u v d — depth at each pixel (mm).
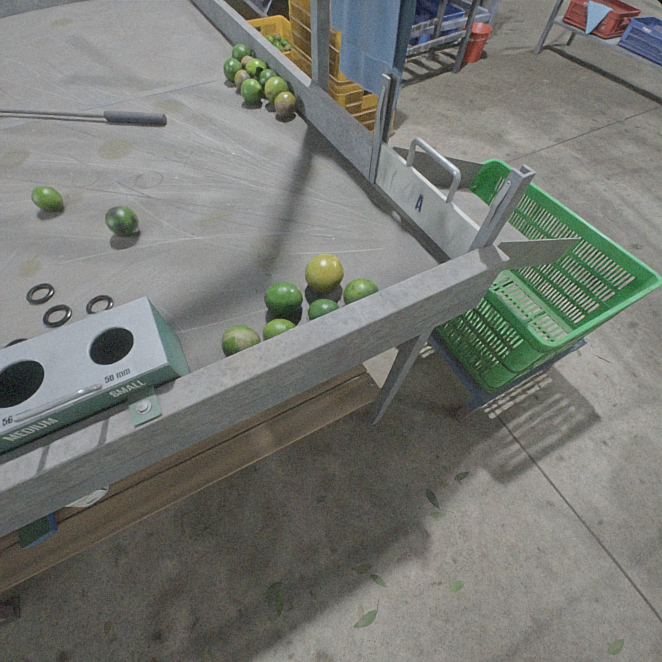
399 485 1025
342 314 417
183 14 1153
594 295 951
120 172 685
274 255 563
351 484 1027
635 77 2440
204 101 837
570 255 964
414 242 578
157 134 759
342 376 995
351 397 961
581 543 943
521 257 592
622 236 1581
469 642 834
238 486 1024
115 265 553
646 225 1620
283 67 791
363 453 1075
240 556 930
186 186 660
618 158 1909
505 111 2184
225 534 958
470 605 872
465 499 1003
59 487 365
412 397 1172
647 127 2081
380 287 527
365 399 958
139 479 847
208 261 556
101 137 753
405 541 948
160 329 386
